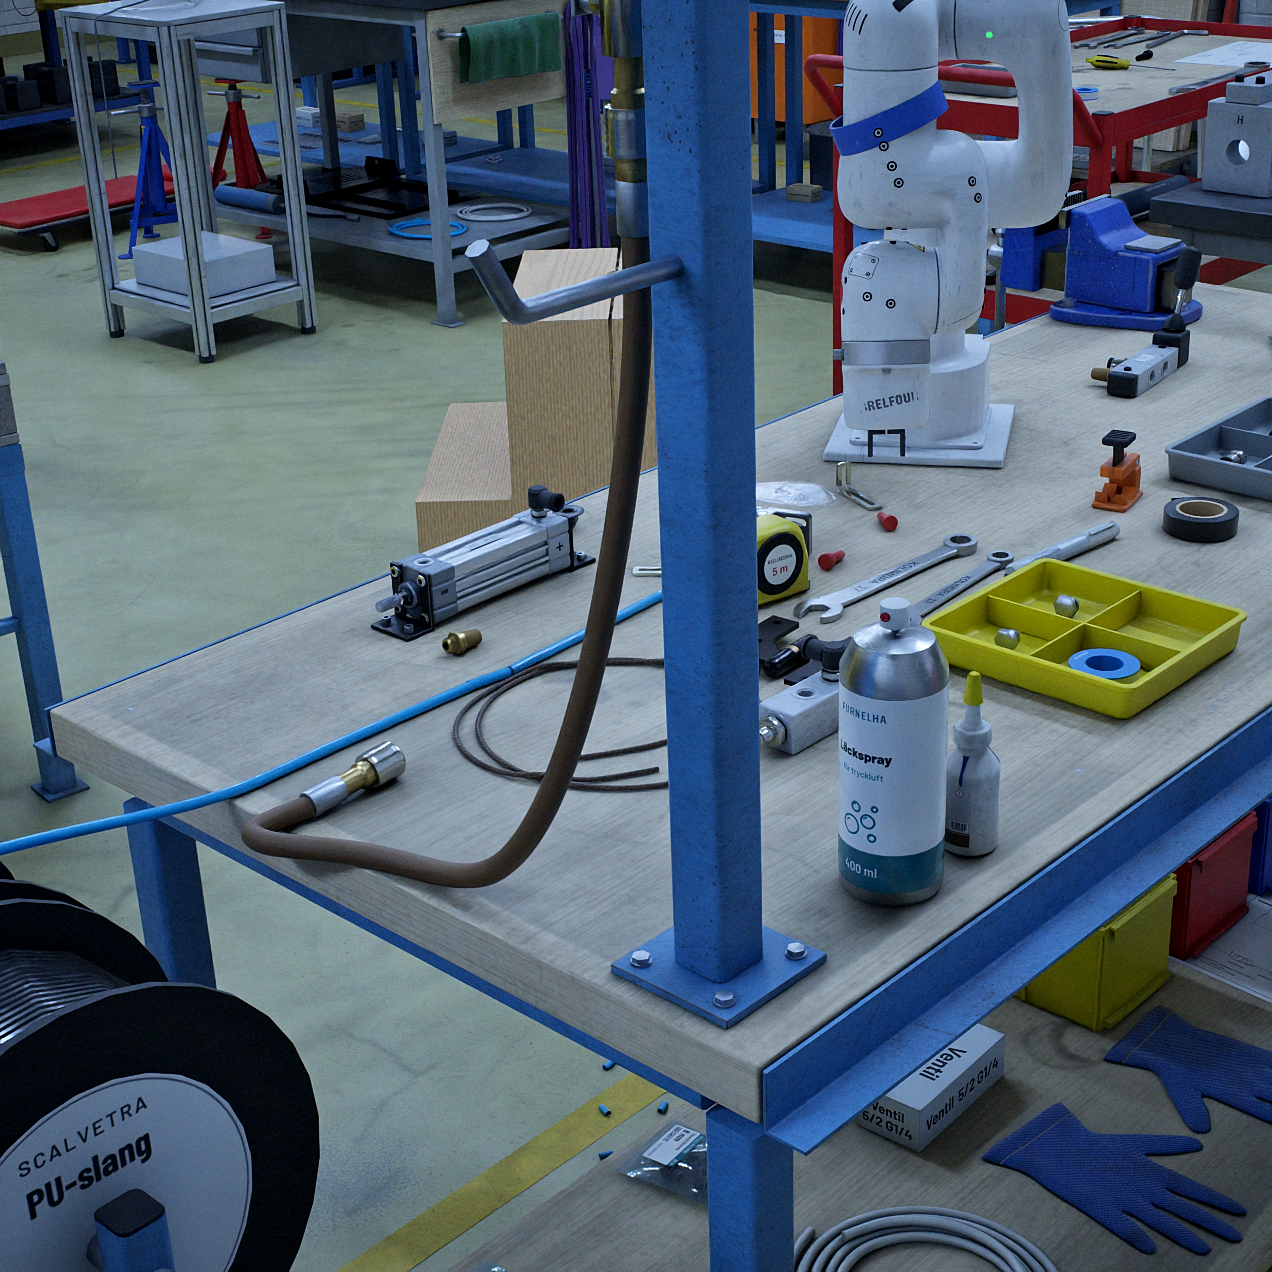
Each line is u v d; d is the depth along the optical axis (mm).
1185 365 2243
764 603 1681
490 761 1453
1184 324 2231
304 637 1663
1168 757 1420
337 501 4513
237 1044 1157
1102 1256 1893
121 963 1254
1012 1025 2227
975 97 3802
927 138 1725
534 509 1747
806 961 1196
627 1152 2055
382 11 5546
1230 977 2293
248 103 9345
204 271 5445
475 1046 2641
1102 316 2384
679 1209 1974
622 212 1045
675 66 975
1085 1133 2047
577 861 1322
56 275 6501
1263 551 1753
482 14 5564
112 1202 1089
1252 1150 2022
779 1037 1139
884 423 1797
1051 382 2206
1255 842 2424
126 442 4944
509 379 3519
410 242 5863
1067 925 1305
